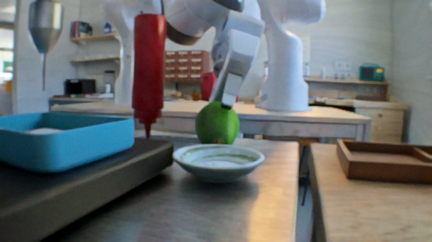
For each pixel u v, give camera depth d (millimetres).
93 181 172
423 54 1713
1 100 4031
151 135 473
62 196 145
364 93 2526
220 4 473
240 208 204
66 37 3335
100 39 3426
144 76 408
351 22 2514
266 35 823
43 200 131
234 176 248
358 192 231
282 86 793
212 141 362
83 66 3553
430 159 281
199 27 523
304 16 777
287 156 372
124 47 853
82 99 2902
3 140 162
